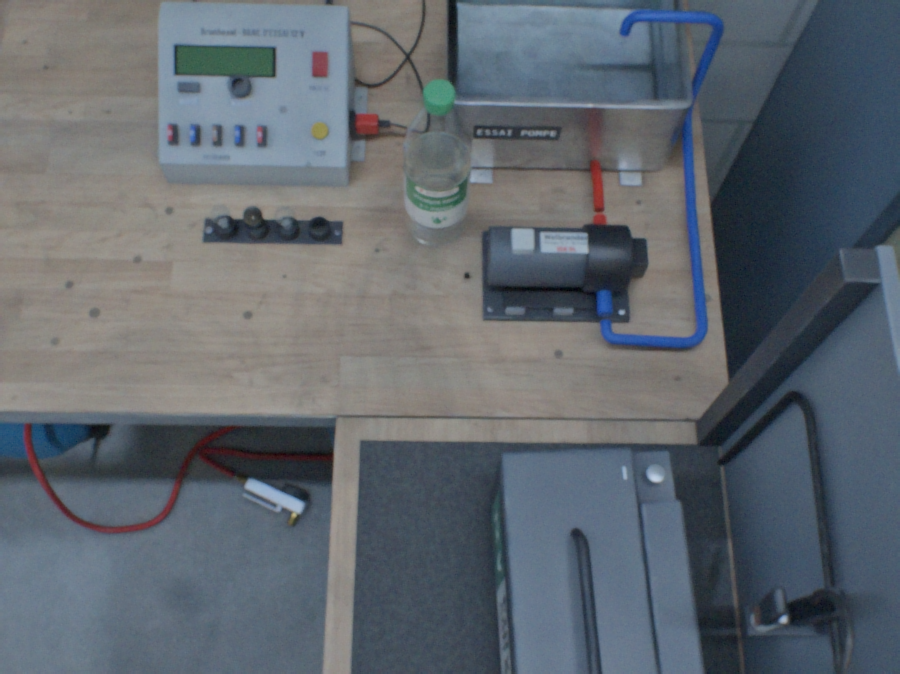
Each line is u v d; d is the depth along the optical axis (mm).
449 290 1280
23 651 1950
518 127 1256
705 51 1223
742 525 1125
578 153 1310
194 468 2099
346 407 1216
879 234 1293
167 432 2127
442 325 1261
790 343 906
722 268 2119
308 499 2082
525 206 1330
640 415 1224
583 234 1206
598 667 890
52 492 1889
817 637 906
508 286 1264
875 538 793
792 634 877
